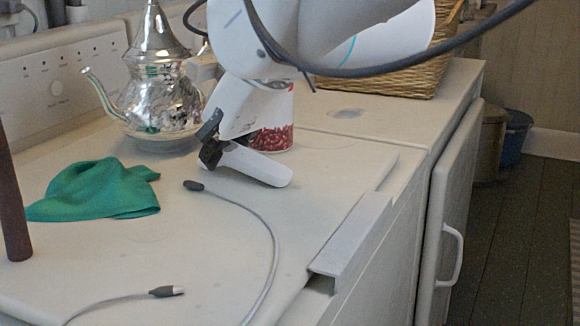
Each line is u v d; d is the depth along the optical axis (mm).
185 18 557
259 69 454
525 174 3040
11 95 904
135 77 840
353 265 626
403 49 541
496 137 2799
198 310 535
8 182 573
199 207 720
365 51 508
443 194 1093
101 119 1091
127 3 1284
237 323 518
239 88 677
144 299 550
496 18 237
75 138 1001
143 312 532
